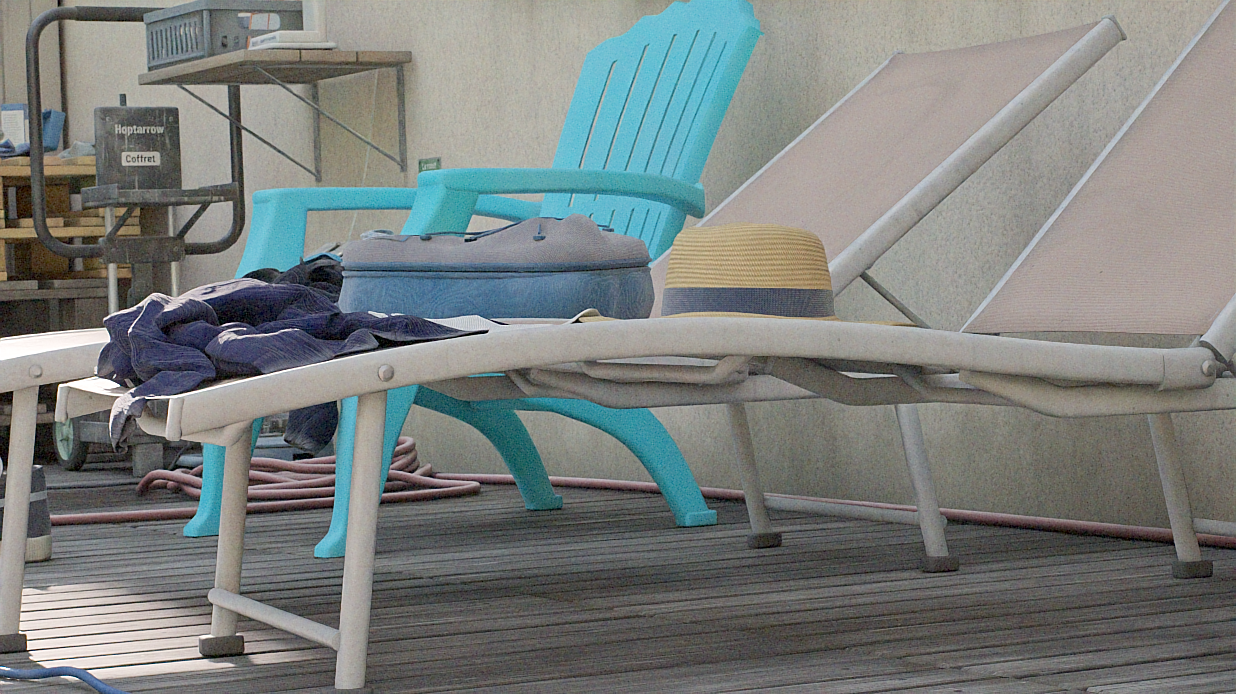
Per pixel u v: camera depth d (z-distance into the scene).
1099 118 4.156
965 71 4.015
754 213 4.049
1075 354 2.909
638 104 4.870
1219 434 3.955
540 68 5.677
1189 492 4.015
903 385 3.397
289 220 4.784
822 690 2.697
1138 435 4.108
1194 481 4.005
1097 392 2.953
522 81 5.747
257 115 6.987
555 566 3.988
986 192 4.402
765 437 4.994
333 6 6.557
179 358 2.861
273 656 3.097
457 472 6.084
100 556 4.379
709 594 3.550
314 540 4.535
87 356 3.215
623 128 4.878
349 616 2.666
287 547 4.448
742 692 2.703
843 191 3.886
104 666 3.063
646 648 3.050
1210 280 3.083
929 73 4.114
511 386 3.973
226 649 3.110
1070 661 2.831
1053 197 4.258
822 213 3.861
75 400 3.078
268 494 5.427
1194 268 3.136
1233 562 3.721
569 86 5.574
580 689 2.766
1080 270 3.358
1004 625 3.138
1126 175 3.456
